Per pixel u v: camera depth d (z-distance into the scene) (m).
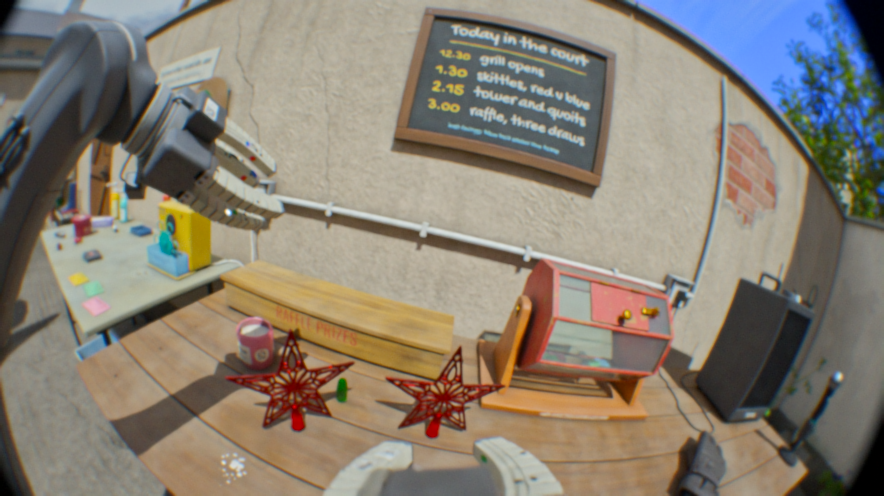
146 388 0.272
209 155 0.171
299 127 0.797
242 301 0.597
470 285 0.830
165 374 0.326
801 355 0.590
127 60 0.072
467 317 0.854
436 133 0.729
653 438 0.397
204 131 0.160
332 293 0.666
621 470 0.328
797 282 0.559
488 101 0.696
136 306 0.443
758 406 0.326
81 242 0.528
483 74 0.679
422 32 0.662
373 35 0.699
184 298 1.067
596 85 0.632
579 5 0.576
